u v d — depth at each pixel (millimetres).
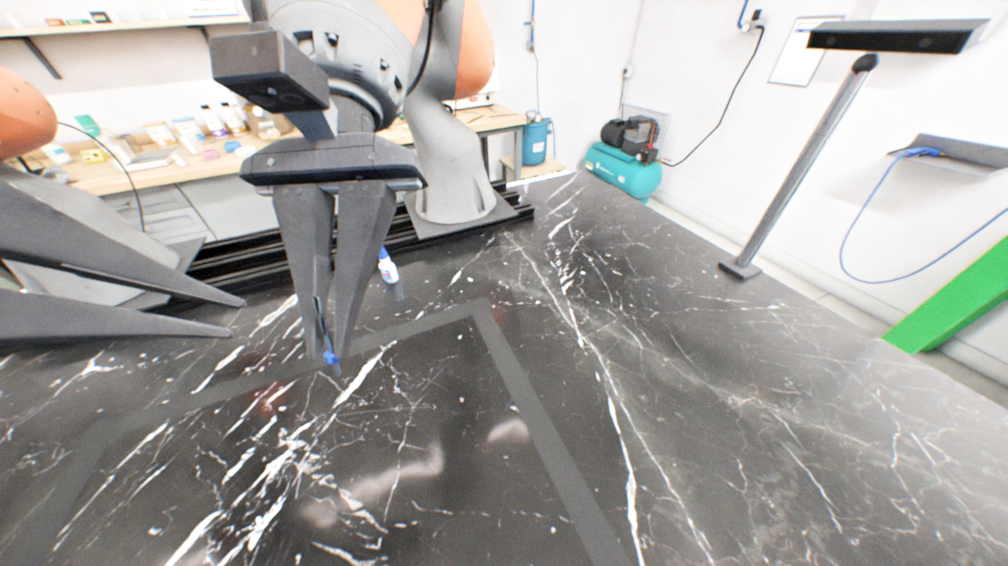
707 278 676
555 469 408
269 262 796
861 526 348
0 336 135
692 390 482
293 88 170
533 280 703
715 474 394
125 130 1803
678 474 396
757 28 1757
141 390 536
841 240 1725
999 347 1342
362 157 216
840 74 1558
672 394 478
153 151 1596
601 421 453
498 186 1026
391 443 445
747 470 396
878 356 509
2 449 470
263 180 231
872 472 387
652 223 860
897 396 457
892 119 1444
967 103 1255
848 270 1732
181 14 1626
